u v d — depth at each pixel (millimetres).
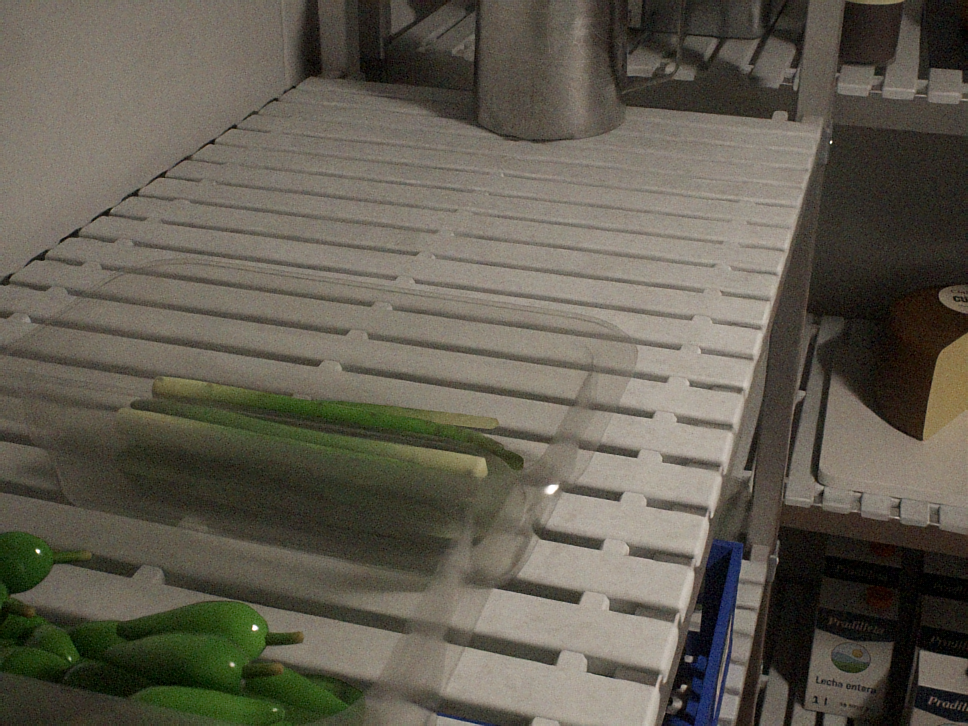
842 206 1693
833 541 1755
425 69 1280
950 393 1446
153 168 992
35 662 444
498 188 942
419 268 822
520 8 991
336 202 918
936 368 1394
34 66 837
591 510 594
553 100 1016
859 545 1747
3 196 826
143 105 966
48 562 455
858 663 1658
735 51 1259
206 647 400
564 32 993
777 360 1212
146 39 957
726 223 886
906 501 1365
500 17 1004
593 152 1009
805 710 1713
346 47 1199
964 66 1202
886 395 1462
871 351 1621
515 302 780
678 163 988
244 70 1108
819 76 1087
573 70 1007
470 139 1034
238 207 919
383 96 1142
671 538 575
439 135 1043
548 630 521
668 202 919
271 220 889
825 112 1098
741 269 830
